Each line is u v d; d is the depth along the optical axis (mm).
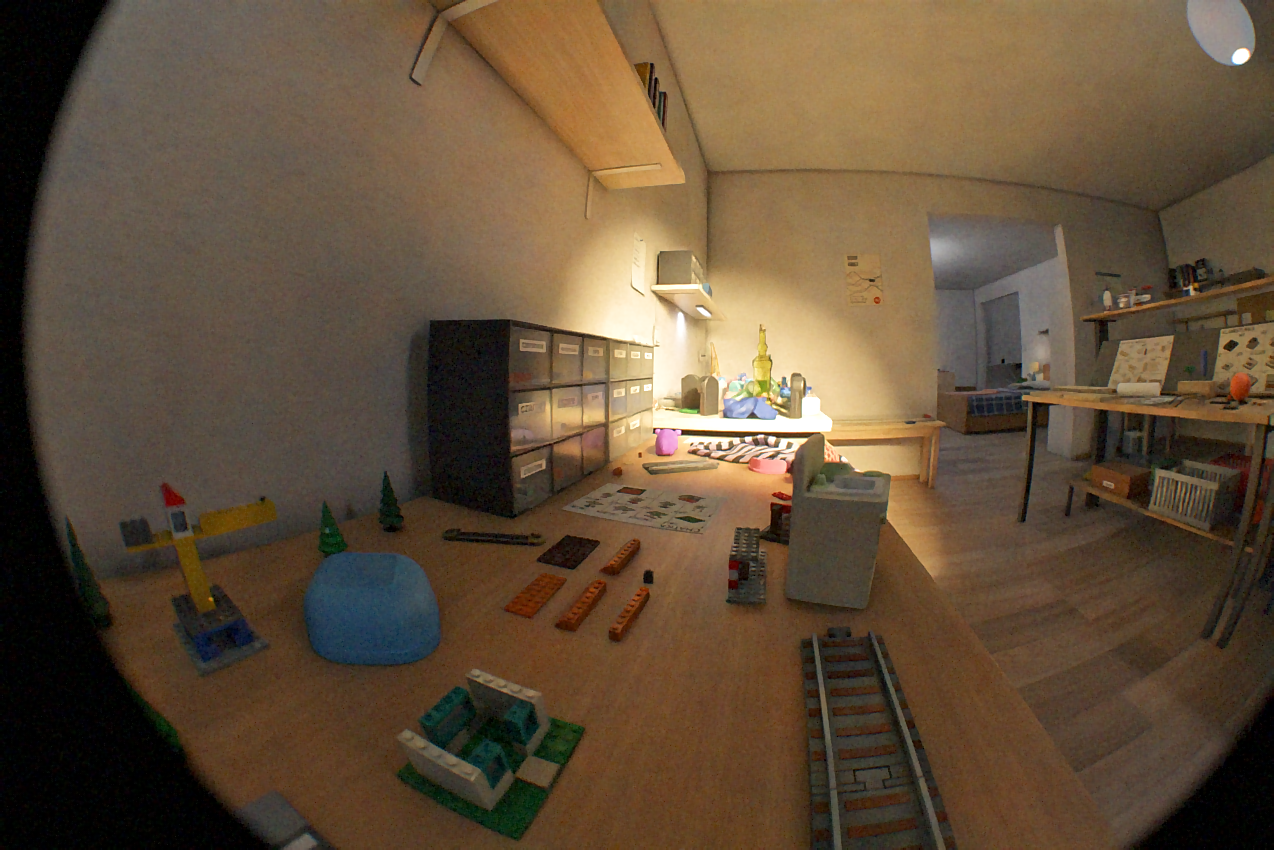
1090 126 1704
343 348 340
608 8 1015
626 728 134
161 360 115
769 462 661
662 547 372
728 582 286
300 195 266
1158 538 899
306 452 275
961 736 99
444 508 401
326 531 217
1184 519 676
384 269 402
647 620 242
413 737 73
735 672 185
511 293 693
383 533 297
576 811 75
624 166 990
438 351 443
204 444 153
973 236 4329
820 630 224
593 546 357
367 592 151
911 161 2774
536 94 657
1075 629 679
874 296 2939
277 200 238
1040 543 1336
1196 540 692
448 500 424
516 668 168
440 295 509
